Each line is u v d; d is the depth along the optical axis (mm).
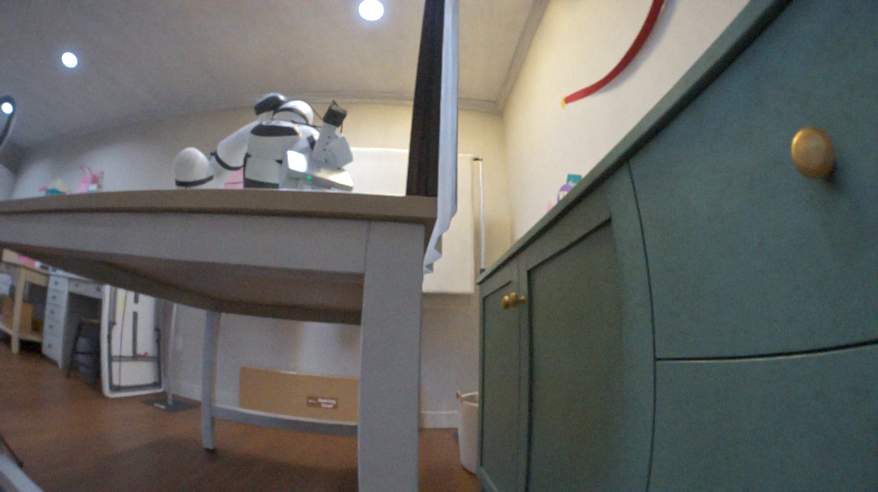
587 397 419
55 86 1317
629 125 944
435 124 305
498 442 817
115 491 428
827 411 88
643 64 822
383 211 272
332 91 2440
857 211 83
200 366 1797
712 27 504
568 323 507
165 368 1738
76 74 1361
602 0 981
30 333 1127
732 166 194
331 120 523
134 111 2155
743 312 182
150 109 2206
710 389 203
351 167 1965
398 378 246
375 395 240
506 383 806
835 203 101
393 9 1694
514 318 764
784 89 127
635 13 801
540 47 1706
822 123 101
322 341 1976
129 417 995
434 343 2062
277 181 631
